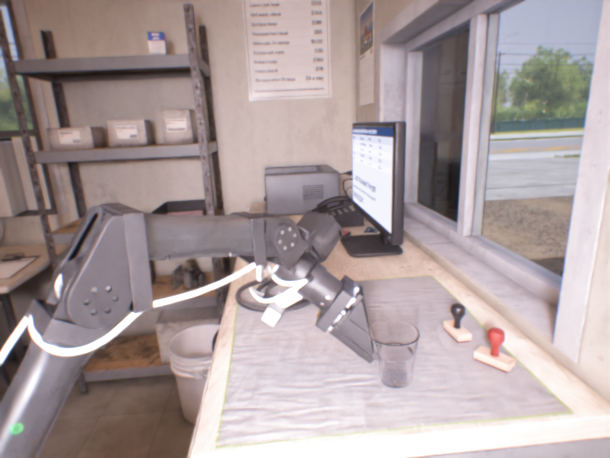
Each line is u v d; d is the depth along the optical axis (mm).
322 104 2136
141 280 419
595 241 588
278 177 1839
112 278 405
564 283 657
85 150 1745
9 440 384
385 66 1636
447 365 686
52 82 1979
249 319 884
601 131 565
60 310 391
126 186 2172
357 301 598
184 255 478
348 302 575
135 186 2176
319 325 586
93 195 2171
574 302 638
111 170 2143
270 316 601
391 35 1464
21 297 2295
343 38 2056
